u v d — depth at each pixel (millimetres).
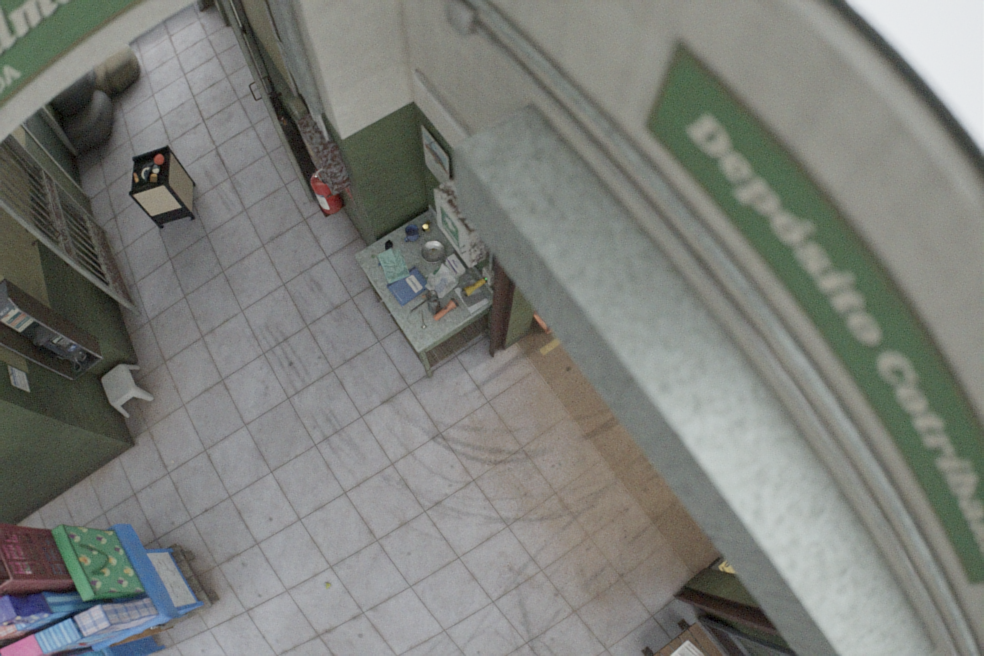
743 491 1296
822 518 1253
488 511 3700
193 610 3008
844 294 982
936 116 682
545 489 3769
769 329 1297
